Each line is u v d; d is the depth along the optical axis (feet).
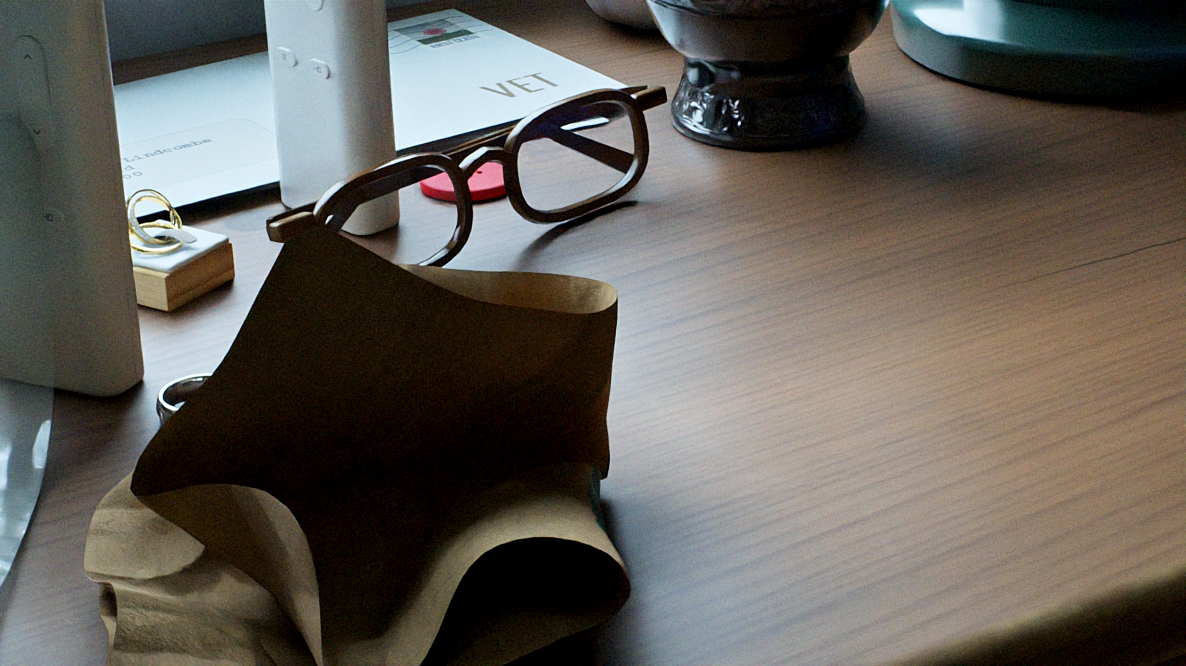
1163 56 2.655
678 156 2.574
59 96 2.017
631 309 2.248
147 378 2.152
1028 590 1.805
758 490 1.944
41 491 1.976
